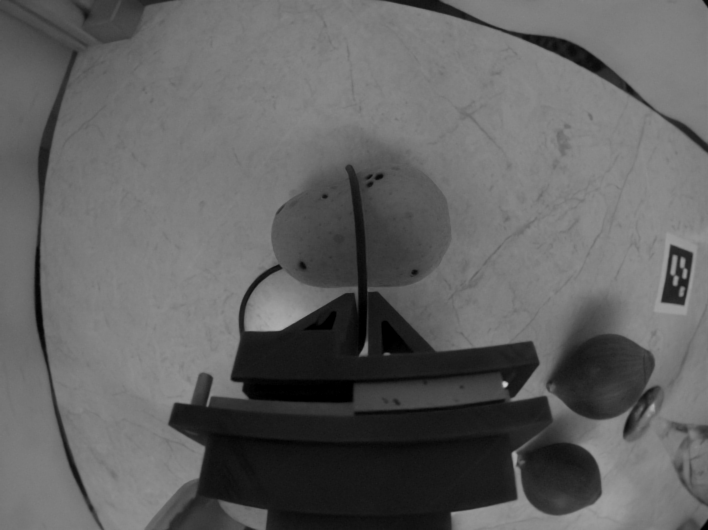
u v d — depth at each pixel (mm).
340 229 148
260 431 71
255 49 195
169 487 242
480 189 208
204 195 208
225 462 68
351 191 140
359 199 135
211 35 193
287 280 216
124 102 198
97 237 212
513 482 57
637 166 203
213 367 224
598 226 210
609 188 206
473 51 195
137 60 194
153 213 210
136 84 197
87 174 205
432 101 201
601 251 213
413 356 82
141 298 218
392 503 58
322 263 155
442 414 69
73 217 209
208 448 72
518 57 195
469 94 200
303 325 109
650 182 205
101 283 216
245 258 214
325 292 217
